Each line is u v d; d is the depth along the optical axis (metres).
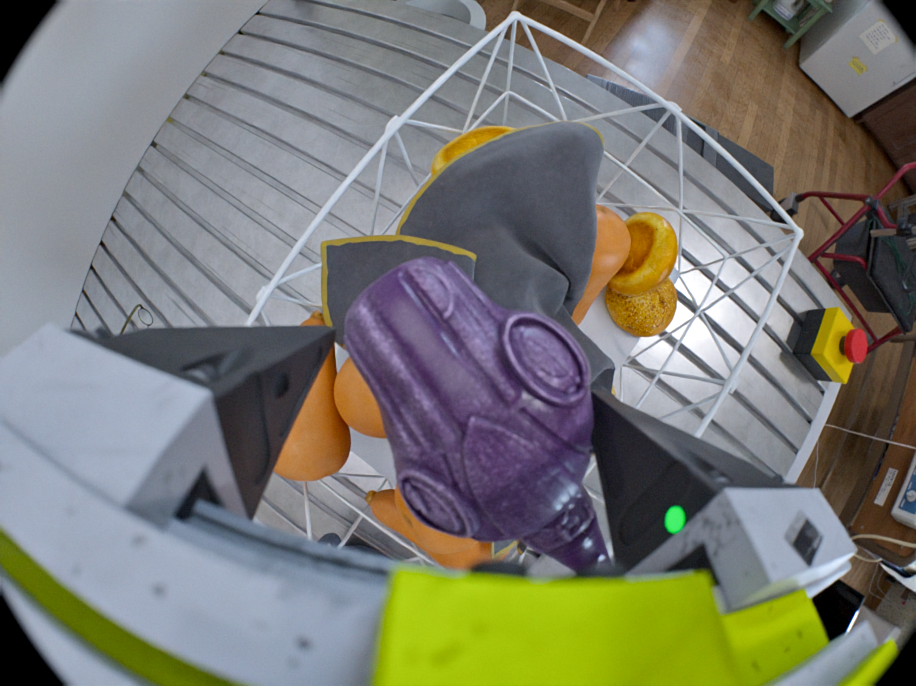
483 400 0.089
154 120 0.337
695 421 0.331
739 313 0.330
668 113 0.171
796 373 0.326
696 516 0.054
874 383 1.137
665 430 0.086
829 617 0.671
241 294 0.347
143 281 0.354
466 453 0.088
